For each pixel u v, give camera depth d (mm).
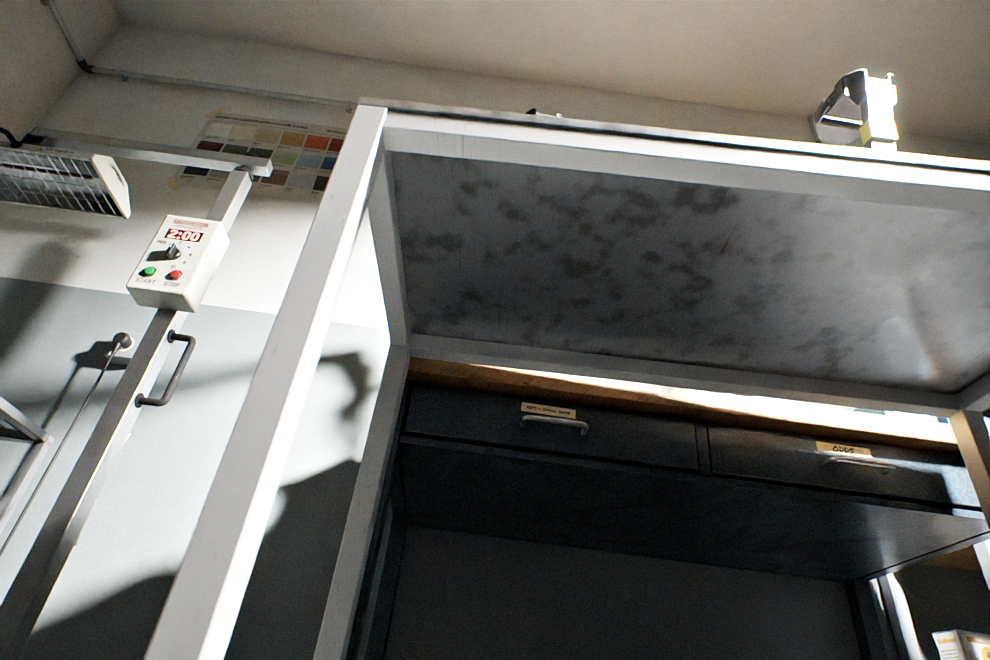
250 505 405
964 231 719
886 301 837
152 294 1234
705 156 641
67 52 2228
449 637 1315
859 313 864
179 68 2384
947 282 793
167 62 2399
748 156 644
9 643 918
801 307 867
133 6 2456
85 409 1543
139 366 1200
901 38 2238
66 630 1262
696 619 1379
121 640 1260
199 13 2451
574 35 2360
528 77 2529
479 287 908
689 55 2377
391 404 946
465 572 1395
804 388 1001
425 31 2411
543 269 858
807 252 775
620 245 801
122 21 2508
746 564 1384
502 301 931
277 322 491
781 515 1101
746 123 2492
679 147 648
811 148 654
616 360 1015
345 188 585
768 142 657
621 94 2535
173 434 1525
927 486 1037
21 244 1826
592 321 949
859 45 2275
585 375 1025
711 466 1028
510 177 725
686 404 1055
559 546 1447
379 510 935
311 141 2194
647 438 1045
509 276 879
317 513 1443
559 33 2360
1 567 1320
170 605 368
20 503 1399
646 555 1411
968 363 935
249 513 402
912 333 889
